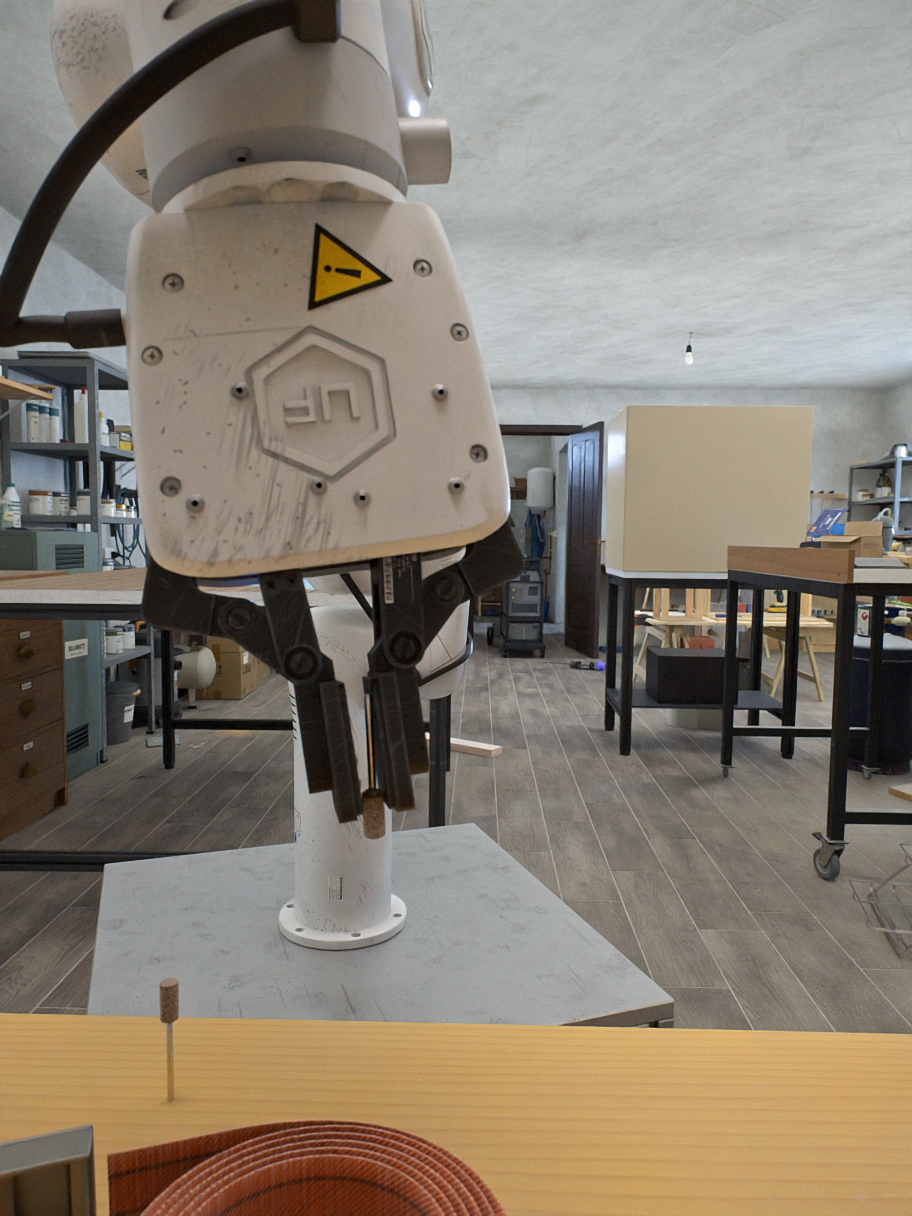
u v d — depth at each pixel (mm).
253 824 3104
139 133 318
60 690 3240
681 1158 285
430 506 234
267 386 227
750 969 2098
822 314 5385
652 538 4045
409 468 233
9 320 236
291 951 788
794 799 3482
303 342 229
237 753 4108
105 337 242
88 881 2581
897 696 3804
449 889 931
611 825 3139
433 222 244
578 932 833
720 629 8342
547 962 773
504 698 5593
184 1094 314
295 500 226
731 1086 323
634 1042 350
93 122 217
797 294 4978
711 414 3990
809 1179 276
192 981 733
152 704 4480
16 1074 325
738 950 2194
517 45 2480
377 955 782
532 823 3151
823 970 2097
